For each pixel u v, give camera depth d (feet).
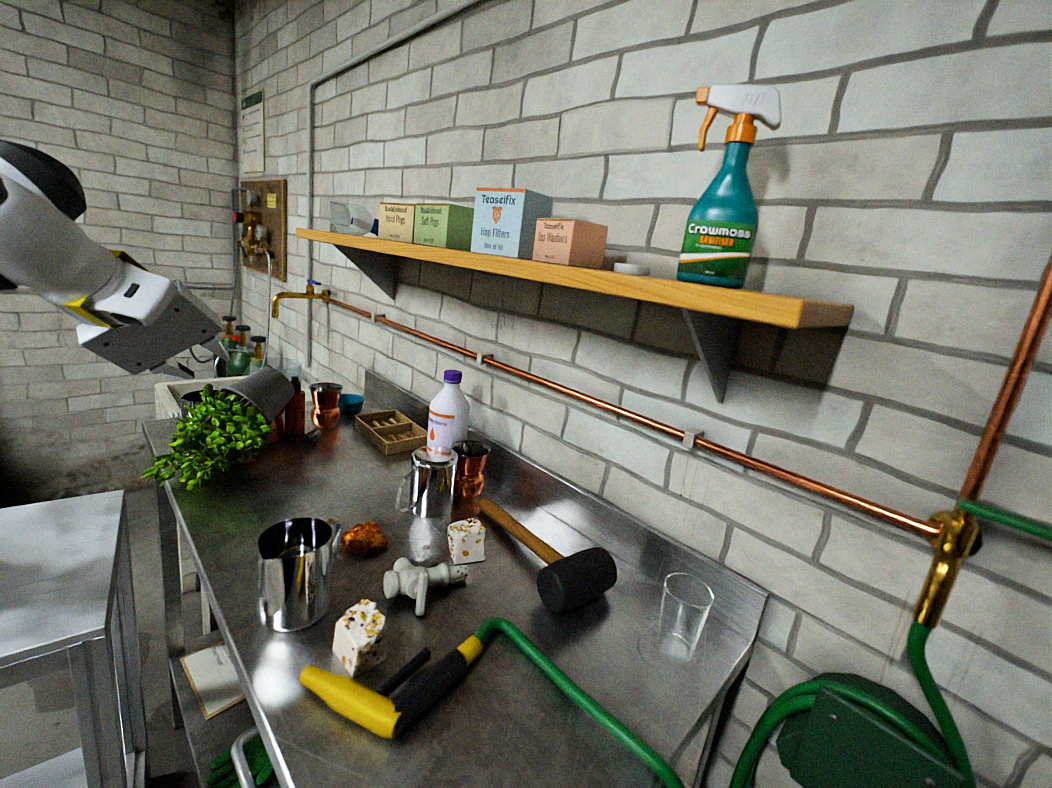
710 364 1.987
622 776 1.519
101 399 7.031
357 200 4.675
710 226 1.774
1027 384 1.505
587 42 2.587
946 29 1.570
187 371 2.435
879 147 1.722
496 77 3.120
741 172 1.738
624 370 2.594
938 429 1.670
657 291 1.613
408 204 3.161
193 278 7.450
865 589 1.869
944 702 1.588
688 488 2.379
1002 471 1.563
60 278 1.703
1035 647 1.542
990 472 1.584
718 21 2.086
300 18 5.286
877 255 1.752
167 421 3.607
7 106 5.691
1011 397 1.463
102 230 6.565
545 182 2.890
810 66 1.853
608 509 2.697
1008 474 1.553
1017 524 1.387
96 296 1.809
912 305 1.692
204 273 7.536
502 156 3.142
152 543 6.470
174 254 7.202
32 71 5.758
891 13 1.666
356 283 4.844
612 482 2.717
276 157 6.205
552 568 2.168
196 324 2.221
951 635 1.692
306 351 5.854
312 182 5.431
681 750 1.664
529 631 2.056
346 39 4.558
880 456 1.797
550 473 3.014
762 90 1.671
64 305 1.779
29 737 3.985
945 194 1.605
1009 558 1.568
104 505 2.990
